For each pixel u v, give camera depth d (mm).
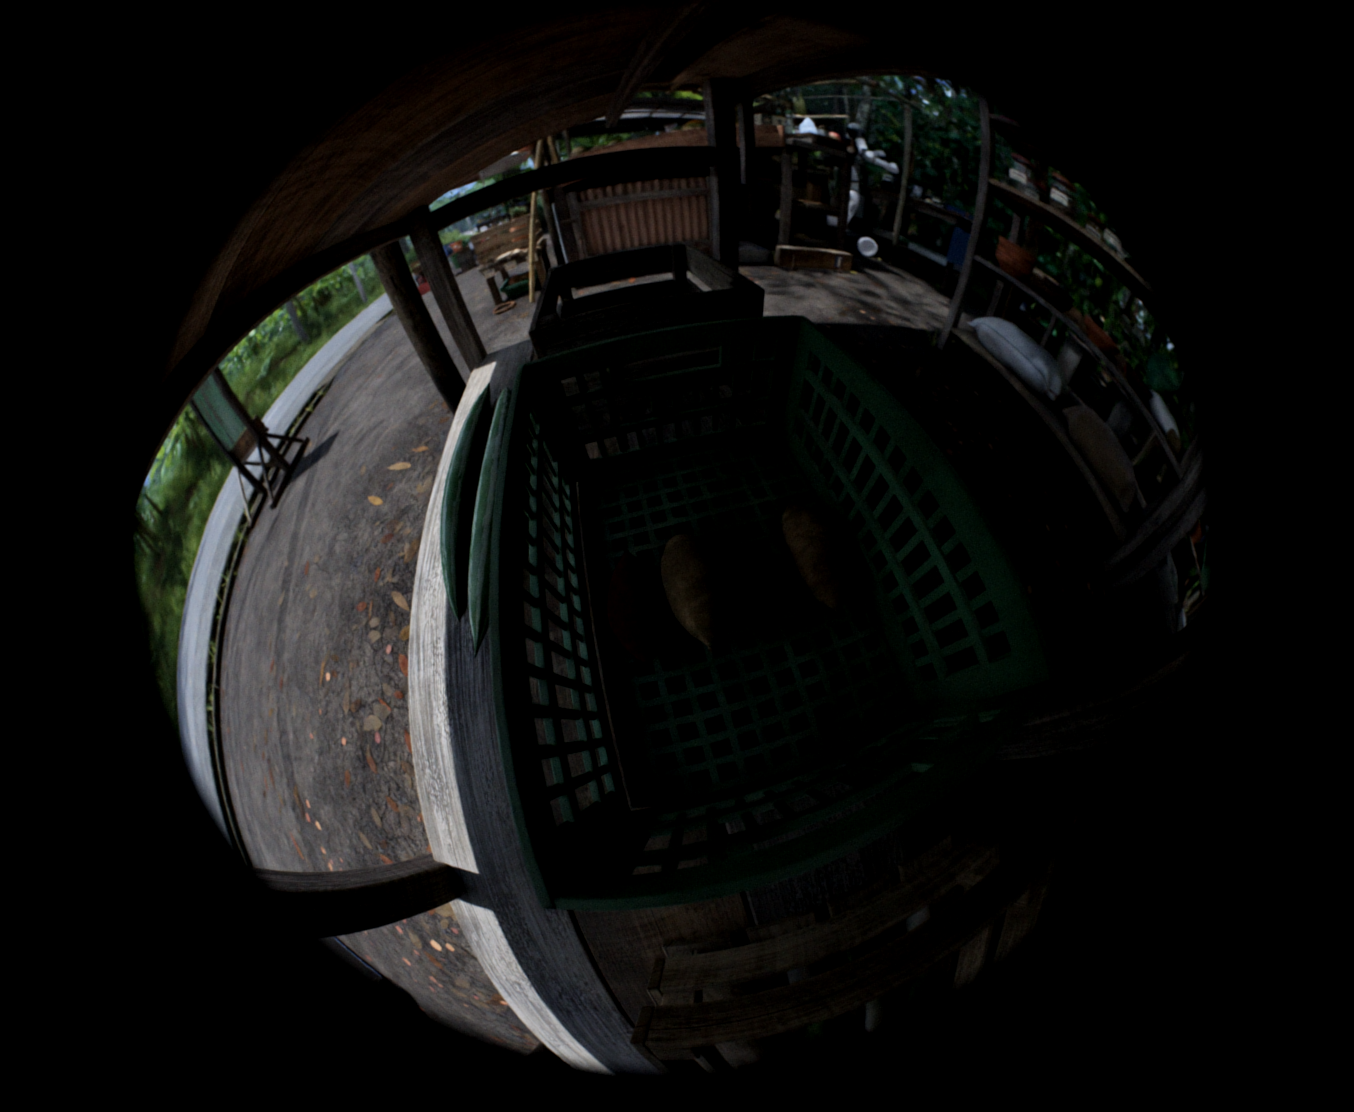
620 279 1543
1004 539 558
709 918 177
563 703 313
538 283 1772
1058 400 605
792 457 458
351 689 489
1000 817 158
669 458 473
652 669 328
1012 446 716
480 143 198
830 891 176
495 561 174
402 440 944
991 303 796
